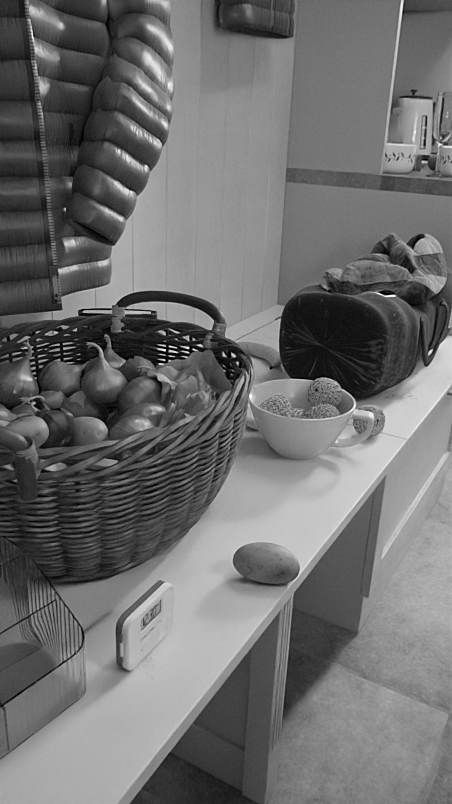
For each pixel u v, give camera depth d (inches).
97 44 45.71
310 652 57.72
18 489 28.99
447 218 73.81
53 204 45.30
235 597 34.29
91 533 31.29
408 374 60.18
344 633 59.96
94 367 42.08
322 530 40.12
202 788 45.75
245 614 33.16
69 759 25.45
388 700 53.25
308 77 76.52
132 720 27.18
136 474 31.07
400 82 100.52
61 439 36.30
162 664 29.97
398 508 62.44
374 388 56.74
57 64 43.68
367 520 55.94
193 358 45.90
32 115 38.37
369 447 50.43
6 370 42.15
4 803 23.76
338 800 45.31
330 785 46.31
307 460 48.17
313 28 74.63
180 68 59.29
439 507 80.06
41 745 25.96
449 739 50.11
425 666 56.71
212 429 33.81
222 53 64.34
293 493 43.91
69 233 47.92
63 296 52.97
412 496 67.01
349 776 46.99
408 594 65.21
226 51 64.84
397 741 49.78
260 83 71.55
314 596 61.10
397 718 51.68
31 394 42.35
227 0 58.81
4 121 37.83
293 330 57.89
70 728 26.72
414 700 53.35
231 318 77.40
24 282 41.41
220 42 63.66
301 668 55.98
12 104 37.84
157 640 30.90
